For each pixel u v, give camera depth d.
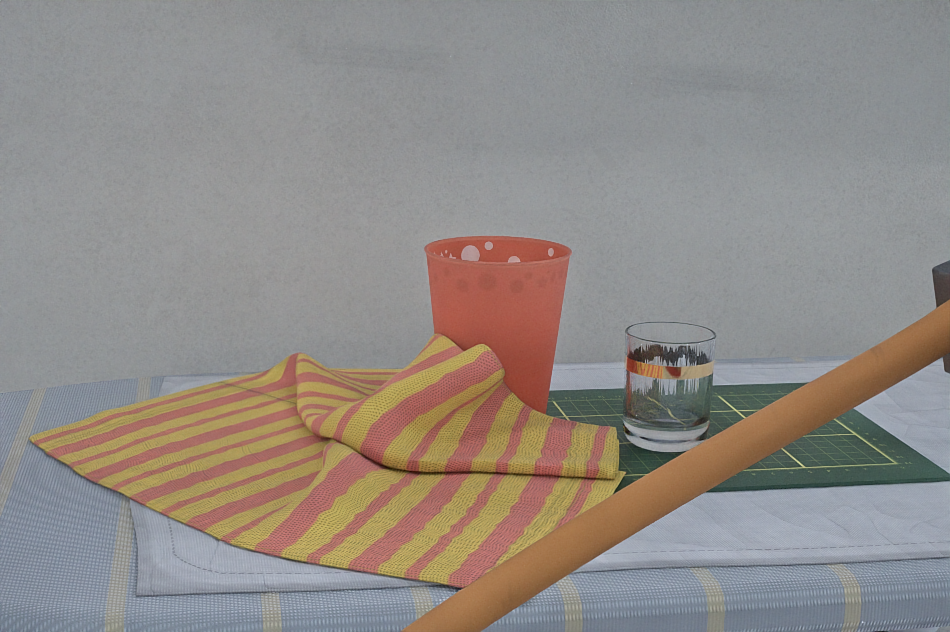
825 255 1.002
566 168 0.956
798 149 0.981
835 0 0.962
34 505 0.682
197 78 0.901
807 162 0.985
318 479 0.677
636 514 0.186
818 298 1.008
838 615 0.615
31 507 0.679
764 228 0.990
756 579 0.616
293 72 0.911
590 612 0.595
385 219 0.942
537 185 0.955
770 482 0.724
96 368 0.930
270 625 0.572
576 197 0.961
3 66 0.879
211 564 0.616
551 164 0.953
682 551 0.640
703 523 0.674
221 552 0.628
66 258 0.911
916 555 0.641
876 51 0.976
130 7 0.884
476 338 0.779
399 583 0.601
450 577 0.603
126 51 0.890
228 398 0.845
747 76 0.963
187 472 0.720
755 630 0.610
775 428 0.189
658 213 0.974
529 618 0.590
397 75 0.922
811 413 0.189
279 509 0.667
